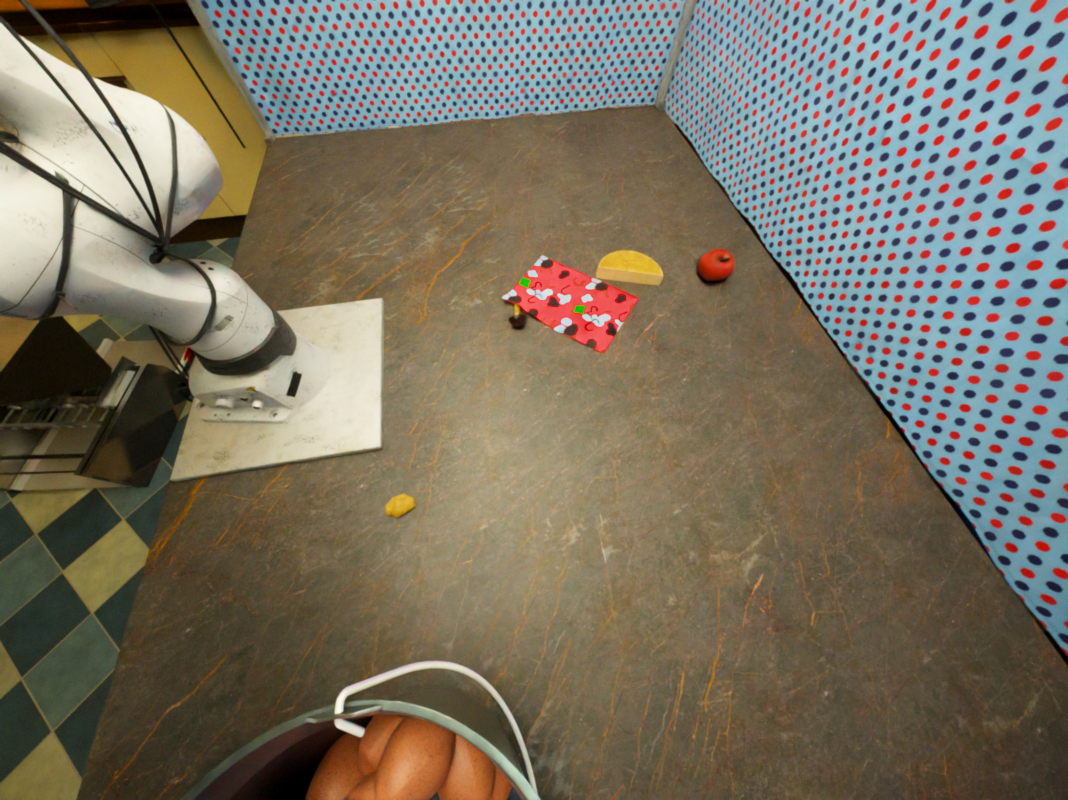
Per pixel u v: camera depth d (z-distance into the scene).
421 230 0.823
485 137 1.012
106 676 0.999
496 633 0.456
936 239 0.508
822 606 0.471
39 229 0.275
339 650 0.447
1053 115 0.396
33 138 0.276
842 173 0.619
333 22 0.832
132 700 0.424
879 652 0.447
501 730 0.379
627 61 1.000
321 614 0.465
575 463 0.562
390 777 0.273
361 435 0.570
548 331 0.686
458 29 0.879
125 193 0.310
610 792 0.388
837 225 0.647
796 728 0.413
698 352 0.663
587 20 0.904
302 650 0.447
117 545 1.160
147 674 0.435
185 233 1.798
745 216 0.849
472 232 0.820
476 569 0.491
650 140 1.006
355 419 0.583
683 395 0.620
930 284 0.523
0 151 0.251
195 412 0.588
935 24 0.478
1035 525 0.457
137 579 1.113
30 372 0.980
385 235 0.815
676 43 0.957
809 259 0.711
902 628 0.459
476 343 0.672
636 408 0.608
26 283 0.280
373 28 0.850
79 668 1.008
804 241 0.711
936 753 0.403
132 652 0.446
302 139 1.005
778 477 0.552
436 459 0.565
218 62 1.235
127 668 0.438
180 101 1.310
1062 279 0.406
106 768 0.396
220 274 0.426
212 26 0.795
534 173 0.930
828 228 0.663
